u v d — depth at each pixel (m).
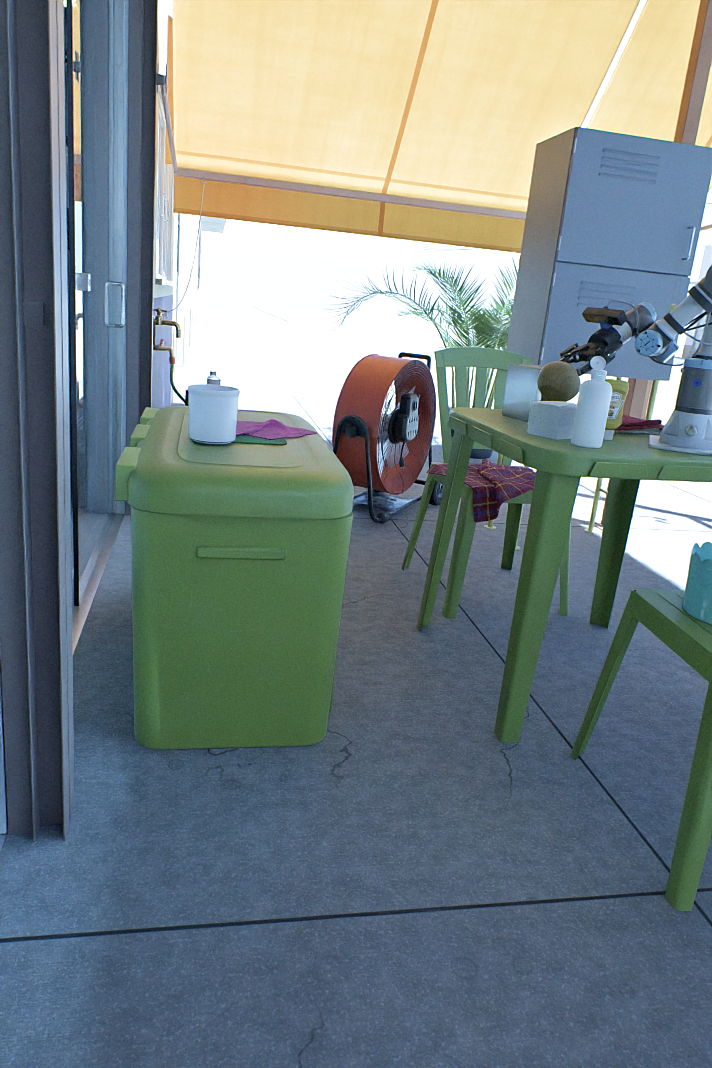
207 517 1.520
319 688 1.695
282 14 3.679
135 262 3.029
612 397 1.860
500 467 2.811
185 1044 1.026
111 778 1.557
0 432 1.169
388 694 2.003
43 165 1.094
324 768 1.660
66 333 1.208
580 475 1.657
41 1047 1.004
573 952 1.239
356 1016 1.091
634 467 1.671
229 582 1.572
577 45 3.908
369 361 3.522
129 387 3.164
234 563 1.561
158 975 1.125
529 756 1.782
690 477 1.714
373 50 3.856
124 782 1.549
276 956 1.177
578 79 4.059
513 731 1.828
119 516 3.271
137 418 3.211
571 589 2.930
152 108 2.927
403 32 3.792
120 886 1.283
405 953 1.205
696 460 1.716
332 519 1.572
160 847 1.380
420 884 1.353
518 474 2.657
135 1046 1.017
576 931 1.282
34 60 1.055
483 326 4.833
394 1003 1.117
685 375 1.817
